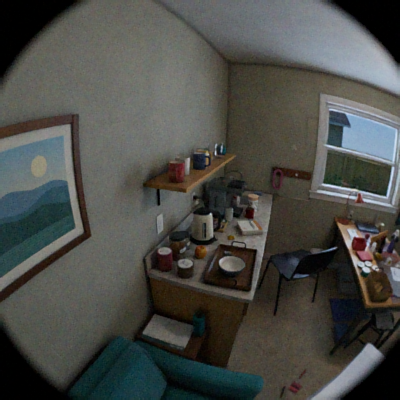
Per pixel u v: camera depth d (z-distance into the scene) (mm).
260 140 2384
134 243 1064
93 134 688
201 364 924
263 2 706
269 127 2296
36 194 484
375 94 1648
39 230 506
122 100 789
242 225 1701
